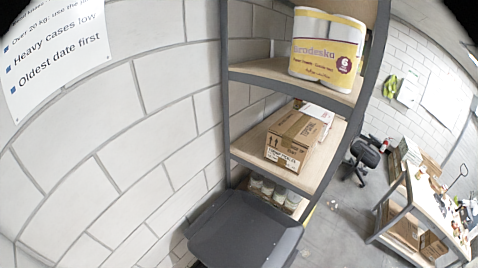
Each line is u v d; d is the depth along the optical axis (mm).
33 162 198
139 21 242
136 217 628
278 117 1153
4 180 114
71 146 293
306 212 828
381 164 2446
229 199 935
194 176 848
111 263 584
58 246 327
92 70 239
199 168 844
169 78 448
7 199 130
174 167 692
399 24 786
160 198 707
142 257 769
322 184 655
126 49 277
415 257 1110
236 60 629
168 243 924
